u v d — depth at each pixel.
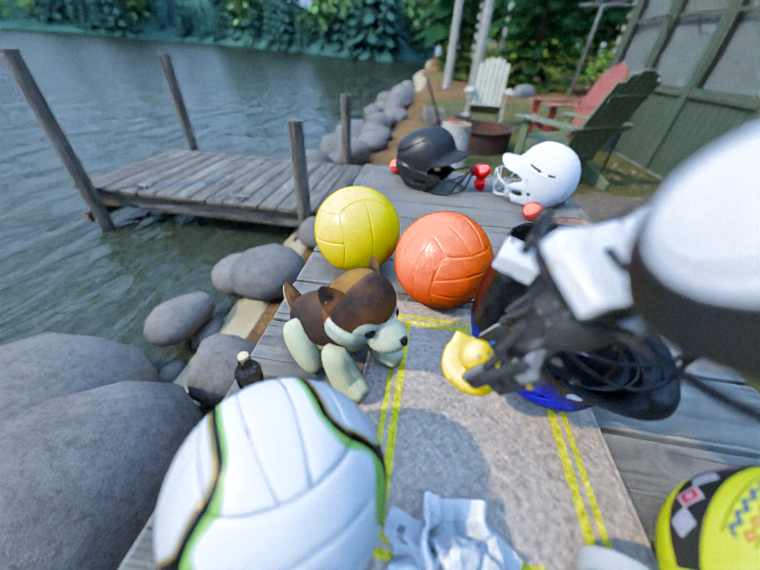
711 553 0.269
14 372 1.036
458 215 0.628
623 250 0.218
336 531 0.240
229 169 3.041
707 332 0.107
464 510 0.377
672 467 0.459
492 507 0.403
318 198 2.555
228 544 0.220
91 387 1.110
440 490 0.416
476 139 3.760
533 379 0.272
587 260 0.208
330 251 0.716
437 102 7.617
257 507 0.227
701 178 0.113
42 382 1.049
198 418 0.998
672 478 0.447
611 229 0.229
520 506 0.405
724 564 0.259
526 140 3.132
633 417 0.370
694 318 0.109
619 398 0.415
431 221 0.617
